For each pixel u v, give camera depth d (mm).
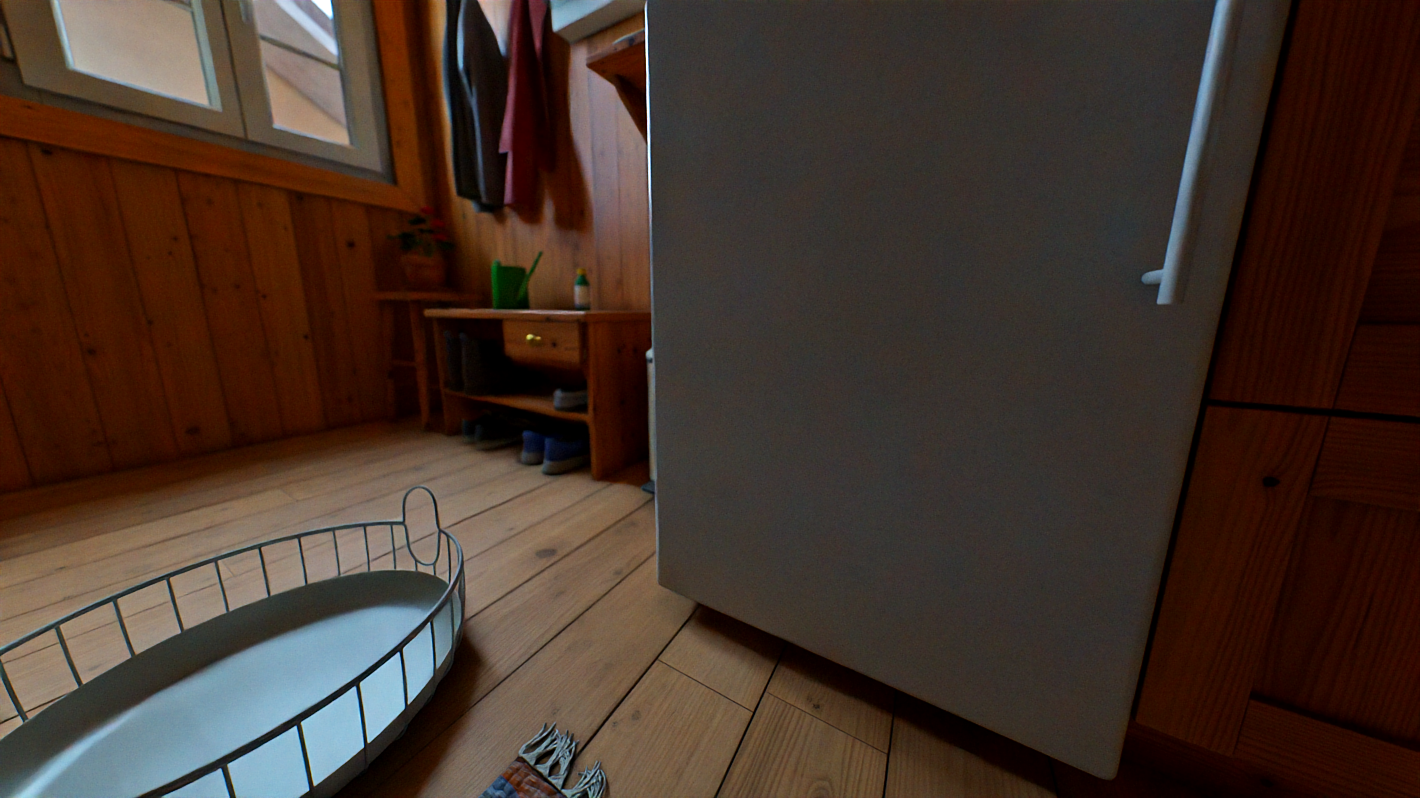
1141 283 301
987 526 376
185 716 445
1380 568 279
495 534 820
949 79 340
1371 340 262
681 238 497
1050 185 318
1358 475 273
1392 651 282
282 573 693
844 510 443
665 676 507
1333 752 298
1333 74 254
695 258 491
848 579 453
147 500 948
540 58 1288
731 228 461
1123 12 285
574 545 784
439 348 1381
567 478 1093
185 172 1162
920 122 355
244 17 1203
